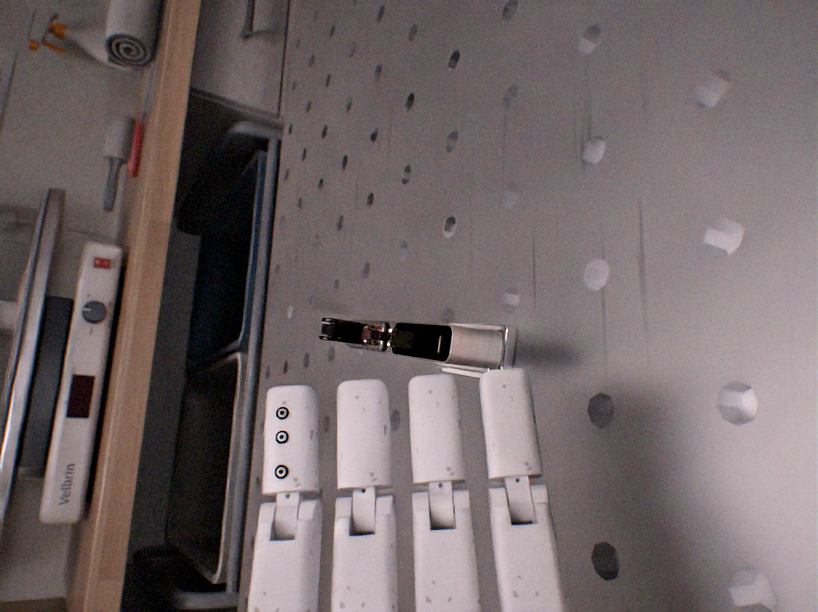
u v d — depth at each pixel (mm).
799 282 162
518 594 136
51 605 1119
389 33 433
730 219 186
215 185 1253
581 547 213
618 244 219
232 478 869
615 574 209
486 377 162
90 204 1348
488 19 319
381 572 141
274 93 992
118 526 726
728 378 176
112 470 733
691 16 206
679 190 200
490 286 283
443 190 334
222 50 957
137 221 853
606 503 207
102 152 1382
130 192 1110
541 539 143
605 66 238
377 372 371
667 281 199
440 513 150
